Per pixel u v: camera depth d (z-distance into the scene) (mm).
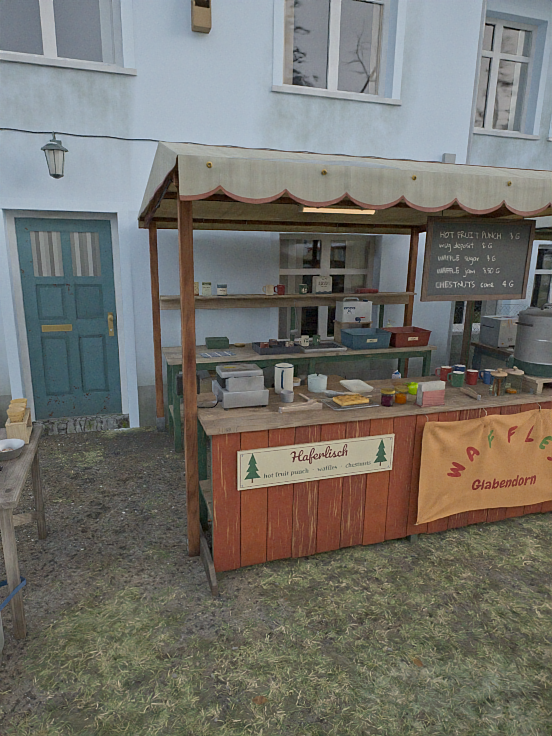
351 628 2438
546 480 3284
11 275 4419
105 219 4591
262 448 2635
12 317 4410
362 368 5628
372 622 2479
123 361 4943
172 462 4215
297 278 5329
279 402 2942
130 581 2744
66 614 2497
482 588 2739
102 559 2928
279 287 4777
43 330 4652
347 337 4781
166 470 4067
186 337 2639
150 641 2333
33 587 2685
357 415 2753
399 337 4803
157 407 4803
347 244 5412
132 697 2053
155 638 2356
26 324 4602
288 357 4470
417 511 3071
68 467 4090
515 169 3009
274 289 4804
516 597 2675
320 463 2758
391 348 4805
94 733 1902
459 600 2644
